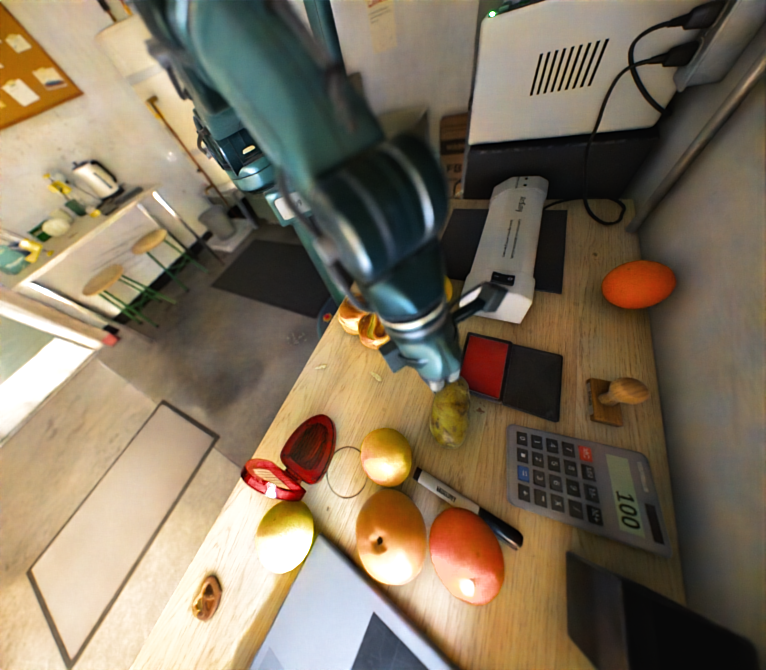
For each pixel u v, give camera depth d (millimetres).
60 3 1483
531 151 548
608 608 193
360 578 285
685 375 293
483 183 645
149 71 1584
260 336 1599
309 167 128
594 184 550
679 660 199
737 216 280
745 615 190
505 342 401
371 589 277
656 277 334
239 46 122
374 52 1362
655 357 346
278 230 2339
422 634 252
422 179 116
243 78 128
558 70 449
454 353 199
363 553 257
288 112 121
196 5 126
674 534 252
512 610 252
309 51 120
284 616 283
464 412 328
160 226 2102
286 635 274
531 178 508
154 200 2097
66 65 1552
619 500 264
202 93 188
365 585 280
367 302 175
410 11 1185
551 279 412
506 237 436
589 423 322
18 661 949
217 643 297
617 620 183
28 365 1697
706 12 329
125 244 1997
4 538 1263
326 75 113
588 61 428
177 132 1860
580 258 465
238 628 300
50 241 1534
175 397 1496
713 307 280
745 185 280
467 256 491
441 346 192
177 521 1085
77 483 1334
